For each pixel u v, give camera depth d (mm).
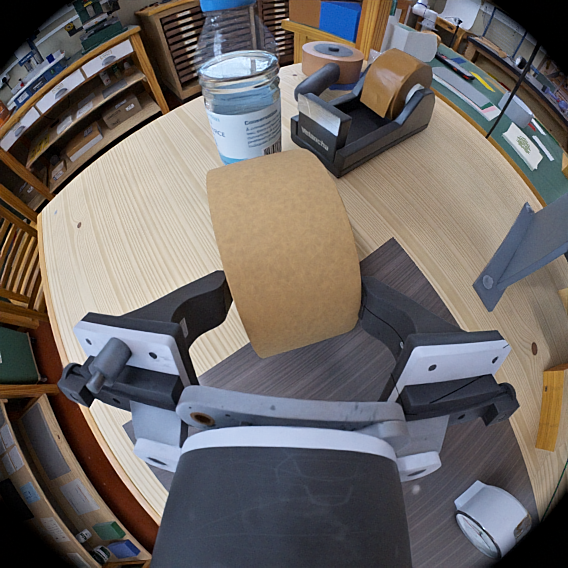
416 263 236
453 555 121
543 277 229
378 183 264
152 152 287
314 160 115
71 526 592
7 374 664
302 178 109
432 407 59
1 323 938
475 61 982
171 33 917
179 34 1039
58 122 1075
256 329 115
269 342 124
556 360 193
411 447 52
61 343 215
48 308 227
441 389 62
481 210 257
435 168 274
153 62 1365
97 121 1461
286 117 298
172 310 94
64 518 600
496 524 81
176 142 290
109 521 660
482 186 270
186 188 265
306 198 105
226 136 170
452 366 61
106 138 1361
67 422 943
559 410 139
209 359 213
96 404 197
